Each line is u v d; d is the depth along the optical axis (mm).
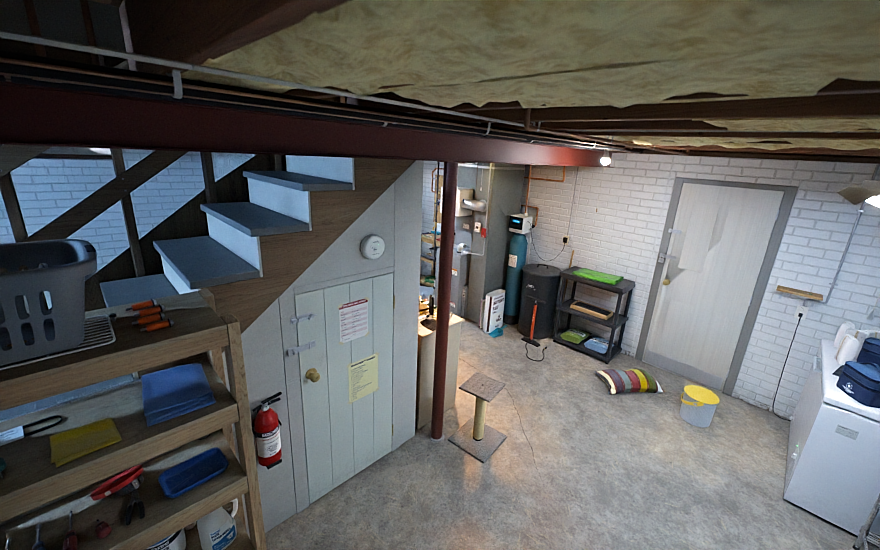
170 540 1466
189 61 765
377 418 2507
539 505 2356
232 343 1279
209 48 644
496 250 4627
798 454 2463
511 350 4222
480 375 2852
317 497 2289
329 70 694
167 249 1928
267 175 2074
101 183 3719
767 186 3166
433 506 2307
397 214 2213
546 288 4319
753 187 3232
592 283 3952
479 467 2615
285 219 1888
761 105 1056
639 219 3929
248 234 1657
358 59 636
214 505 1374
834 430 2253
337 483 2383
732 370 3570
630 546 2138
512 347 4290
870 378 2143
